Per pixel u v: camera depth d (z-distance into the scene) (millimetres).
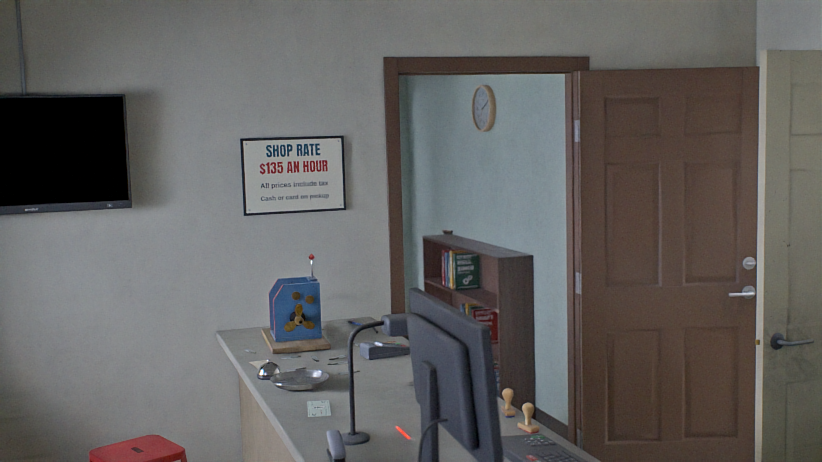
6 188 3534
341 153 4008
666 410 4490
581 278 4399
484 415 1868
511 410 2648
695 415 4502
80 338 3740
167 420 3883
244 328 3942
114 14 3669
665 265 4413
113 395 3803
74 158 3603
